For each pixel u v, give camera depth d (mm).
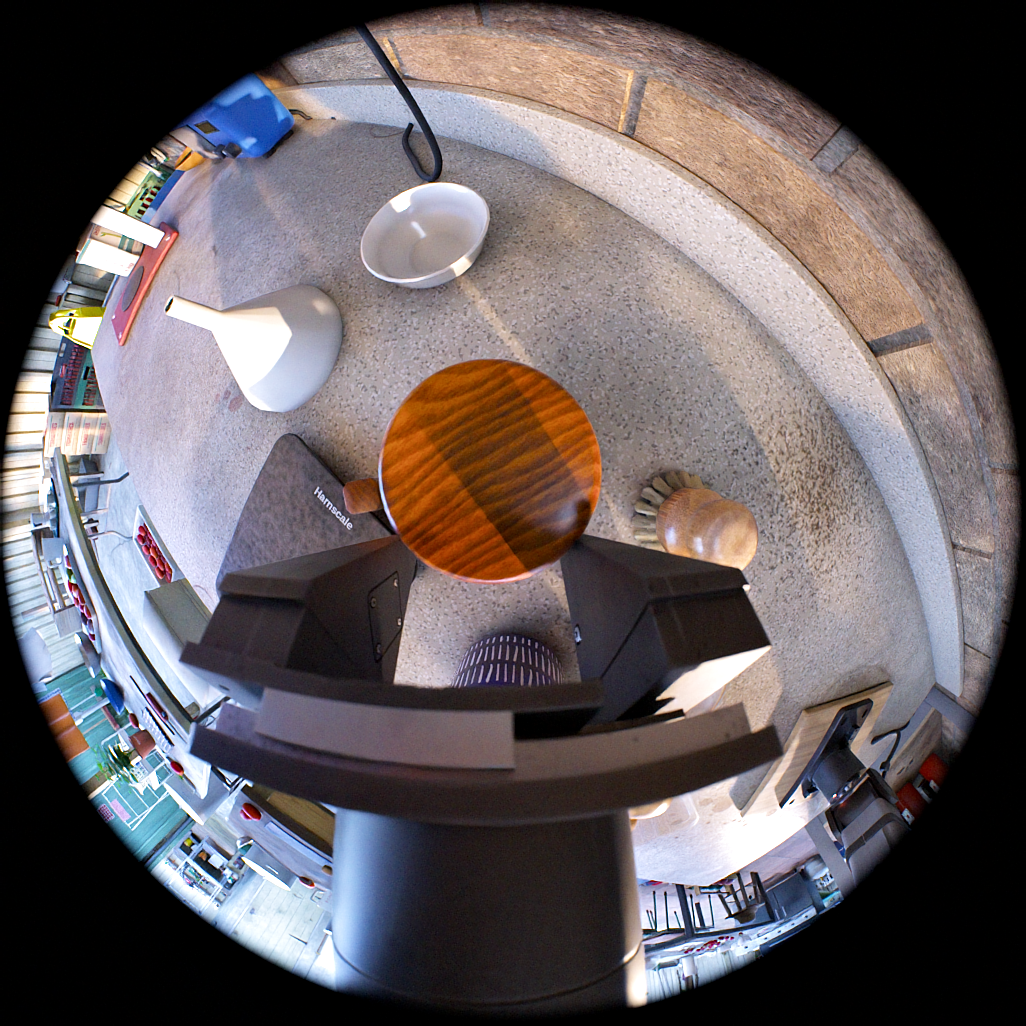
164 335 256
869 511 208
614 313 215
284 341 195
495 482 119
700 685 59
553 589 248
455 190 177
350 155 206
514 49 78
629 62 65
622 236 204
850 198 60
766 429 214
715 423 219
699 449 223
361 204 216
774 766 248
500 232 213
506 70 102
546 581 247
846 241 88
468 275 221
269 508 245
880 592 215
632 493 233
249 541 252
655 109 94
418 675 271
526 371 112
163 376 263
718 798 267
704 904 1556
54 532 632
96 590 582
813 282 131
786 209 105
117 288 260
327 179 212
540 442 115
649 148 128
